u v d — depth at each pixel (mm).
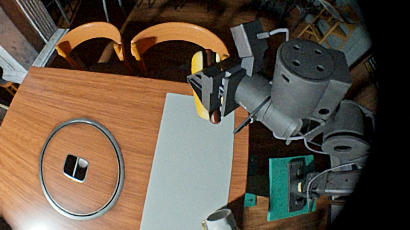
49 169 456
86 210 393
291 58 108
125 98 601
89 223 369
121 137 526
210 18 1998
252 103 189
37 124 547
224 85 196
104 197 421
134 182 450
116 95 609
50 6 2677
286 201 367
